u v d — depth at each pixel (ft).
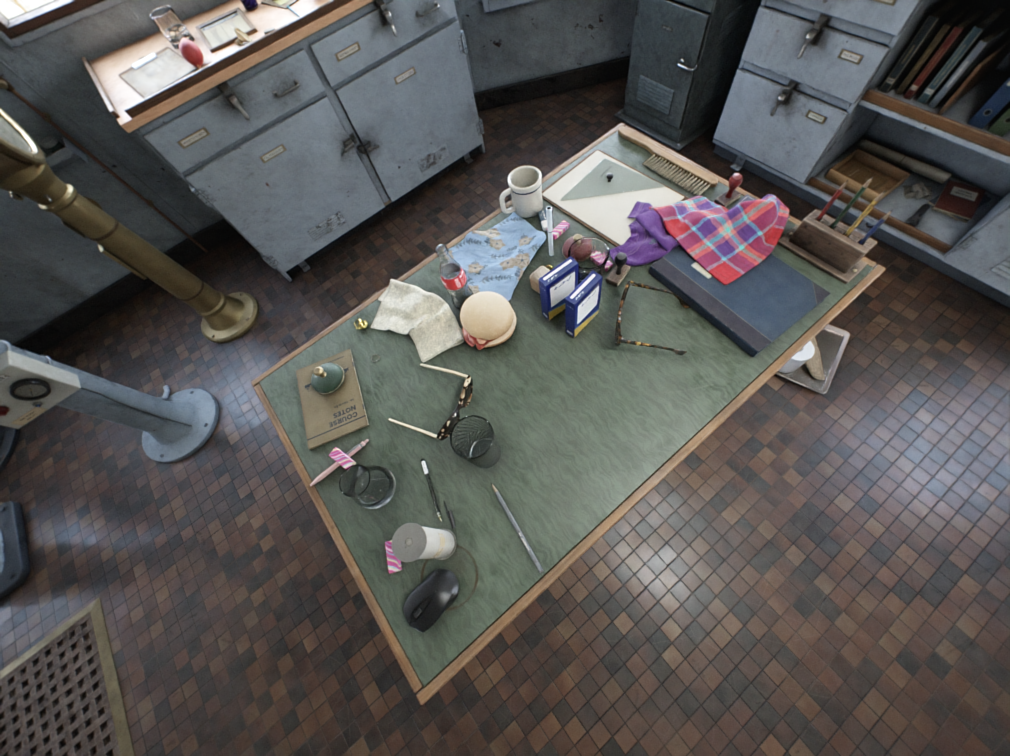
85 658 4.859
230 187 5.518
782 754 3.708
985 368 4.923
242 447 5.846
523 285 2.907
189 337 6.903
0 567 5.411
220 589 5.026
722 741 3.801
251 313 6.830
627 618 4.320
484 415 2.515
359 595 4.778
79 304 7.106
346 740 4.195
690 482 4.820
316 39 5.060
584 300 2.378
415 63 5.940
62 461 6.164
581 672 4.173
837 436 4.818
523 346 2.689
